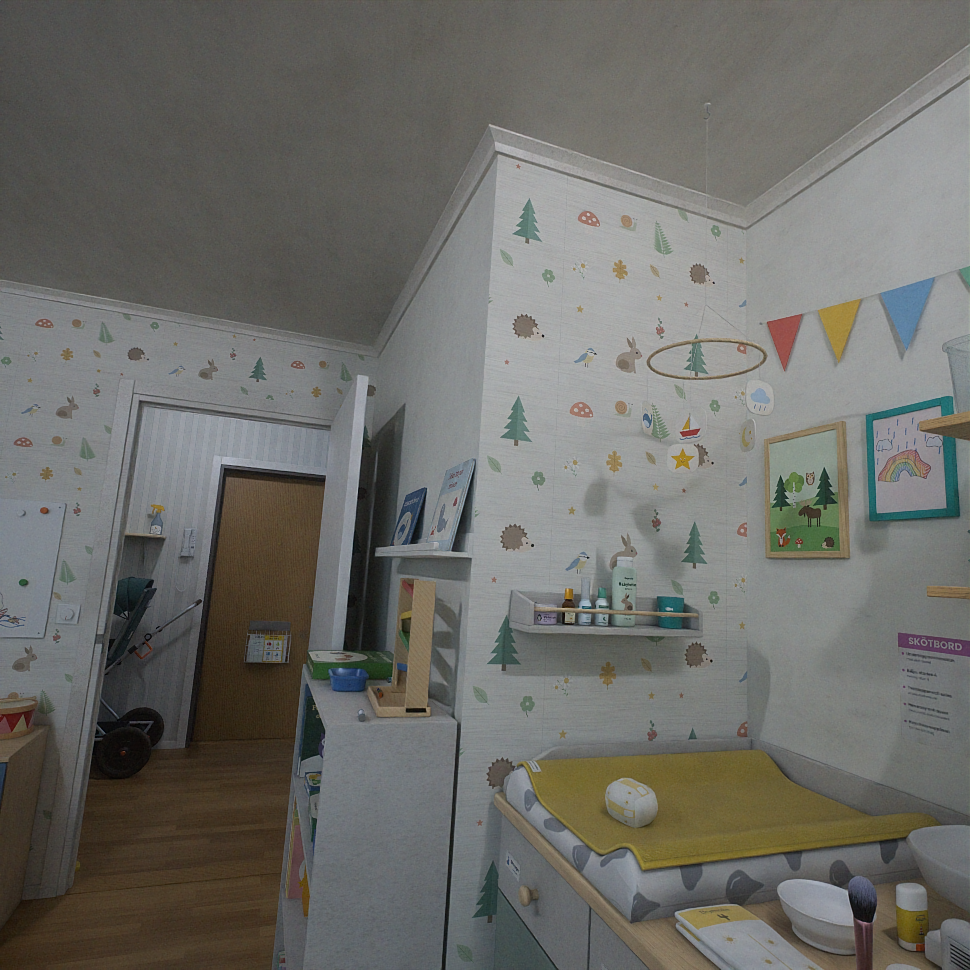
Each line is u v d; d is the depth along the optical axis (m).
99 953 2.115
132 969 2.044
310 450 4.966
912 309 1.311
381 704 1.433
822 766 1.382
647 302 1.682
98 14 1.282
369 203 1.893
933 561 1.224
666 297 1.707
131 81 1.460
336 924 1.214
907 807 1.198
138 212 2.022
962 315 1.223
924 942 0.844
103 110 1.562
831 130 1.479
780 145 1.540
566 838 1.067
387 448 2.636
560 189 1.627
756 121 1.465
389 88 1.433
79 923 2.276
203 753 4.314
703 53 1.287
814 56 1.278
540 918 1.124
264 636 4.797
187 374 2.846
